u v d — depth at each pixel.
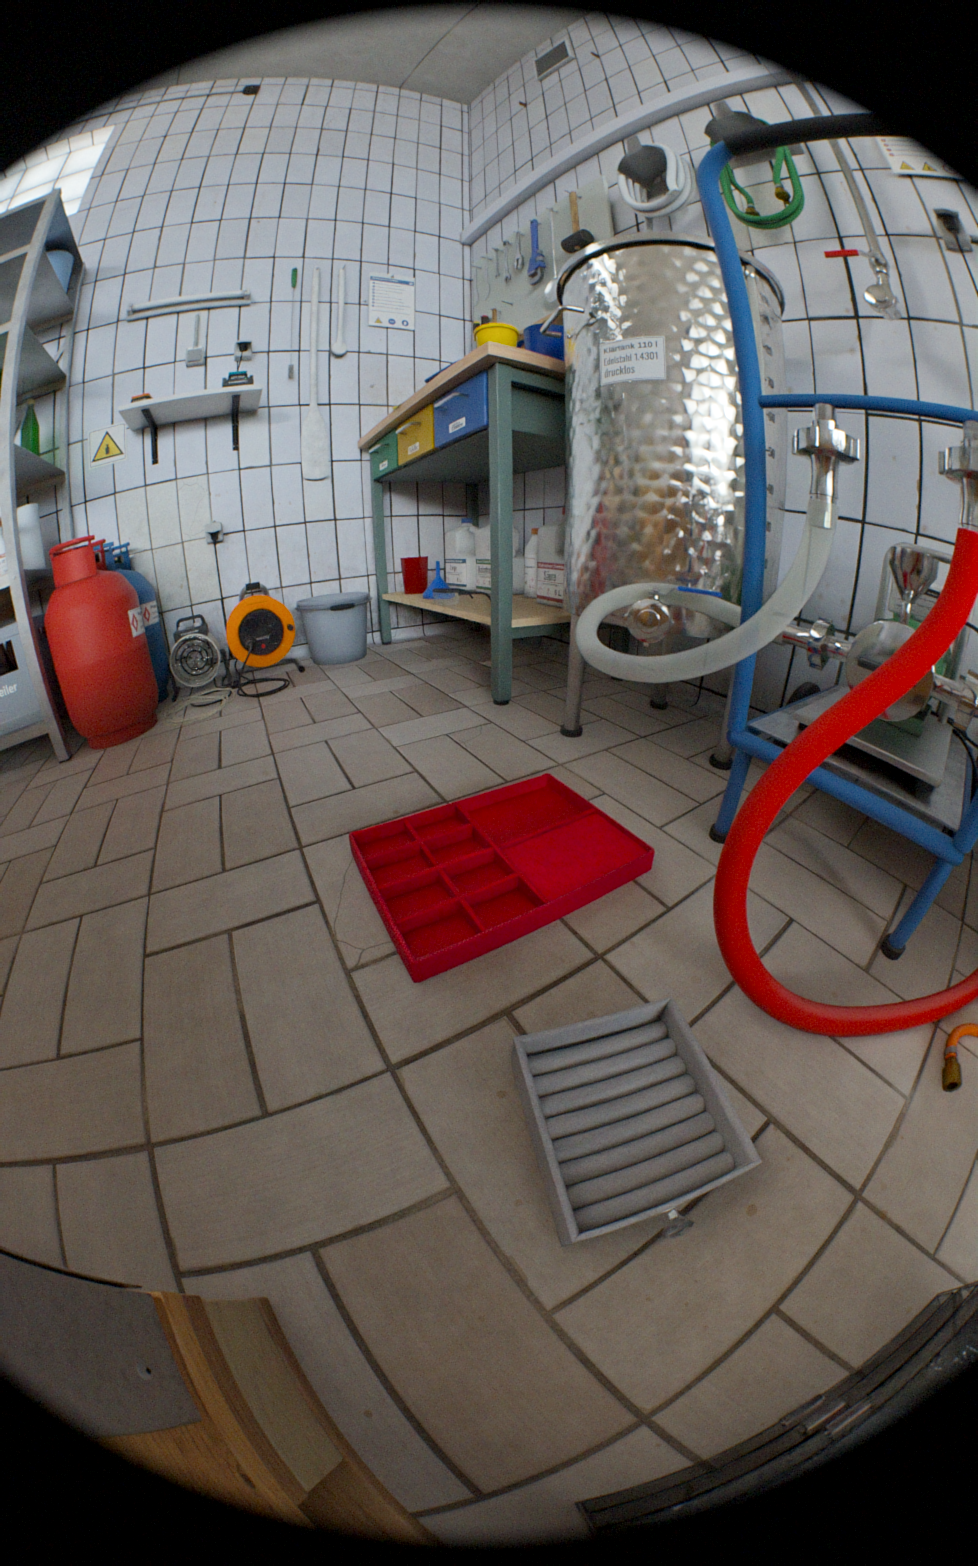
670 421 0.499
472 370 0.760
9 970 0.345
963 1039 0.244
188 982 0.398
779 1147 0.235
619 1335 0.129
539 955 0.455
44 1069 0.254
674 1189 0.210
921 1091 0.222
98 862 0.563
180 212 0.479
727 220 0.160
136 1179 0.199
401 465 1.242
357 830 0.665
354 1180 0.246
